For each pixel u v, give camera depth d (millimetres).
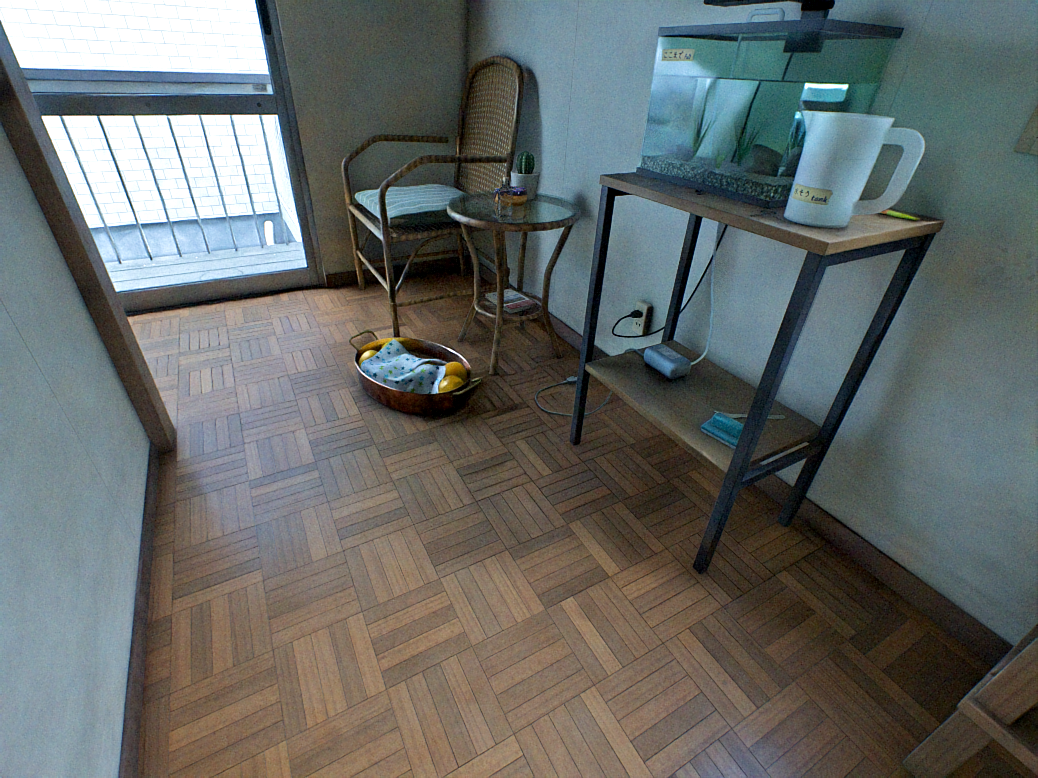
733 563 1026
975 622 869
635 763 724
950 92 740
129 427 1089
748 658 860
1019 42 667
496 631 886
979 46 701
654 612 927
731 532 1095
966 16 706
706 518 1127
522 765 718
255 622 885
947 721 664
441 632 881
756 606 945
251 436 1315
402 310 2010
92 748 613
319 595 933
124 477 975
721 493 896
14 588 545
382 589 948
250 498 1131
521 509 1131
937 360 834
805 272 666
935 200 786
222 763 708
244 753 719
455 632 882
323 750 725
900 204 828
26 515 605
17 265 759
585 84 1429
